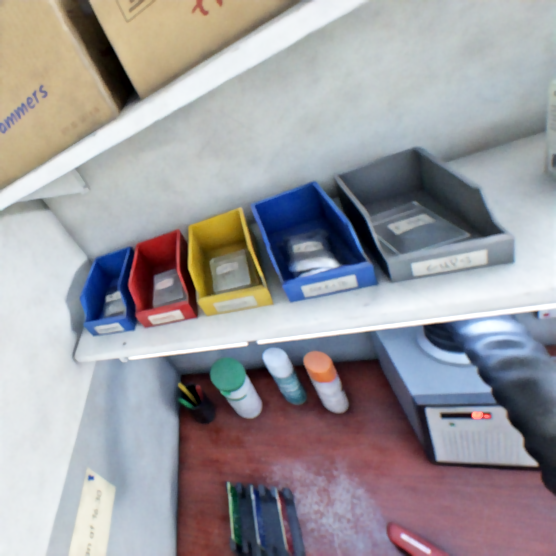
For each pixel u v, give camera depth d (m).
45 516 0.445
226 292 0.493
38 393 0.507
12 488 0.419
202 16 0.249
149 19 0.260
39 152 0.359
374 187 0.451
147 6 0.255
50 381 0.536
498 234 0.317
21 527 0.412
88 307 0.616
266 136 0.494
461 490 0.516
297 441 0.687
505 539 0.462
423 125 0.433
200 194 0.586
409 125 0.438
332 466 0.626
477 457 0.510
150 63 0.281
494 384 0.311
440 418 0.474
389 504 0.548
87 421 0.577
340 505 0.580
